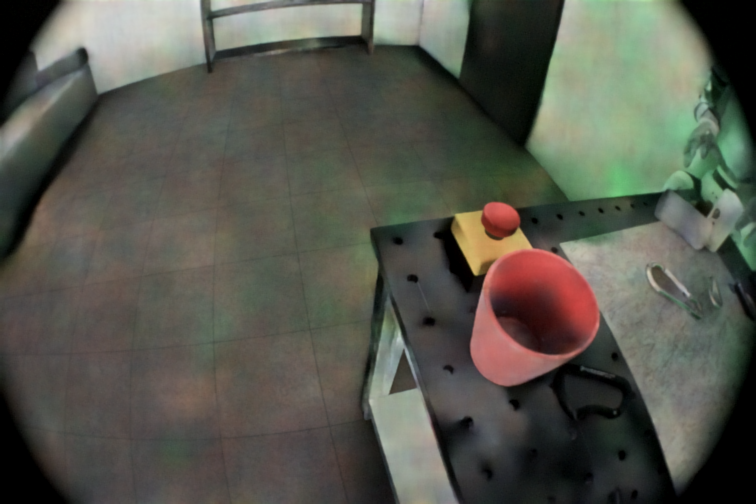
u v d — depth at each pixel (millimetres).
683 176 701
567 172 1657
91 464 715
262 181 1621
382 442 716
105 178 1630
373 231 430
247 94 2250
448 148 1884
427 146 1880
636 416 276
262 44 2756
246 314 1168
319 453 888
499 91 2033
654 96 974
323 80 2412
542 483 242
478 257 342
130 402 899
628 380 306
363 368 1073
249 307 1187
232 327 1131
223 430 899
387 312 484
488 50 2015
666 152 996
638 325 351
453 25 2427
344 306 1216
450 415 291
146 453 800
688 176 697
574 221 468
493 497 238
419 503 621
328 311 1200
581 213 488
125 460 764
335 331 1152
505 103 2005
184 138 1875
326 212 1505
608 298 378
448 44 2596
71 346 979
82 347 988
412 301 369
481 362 300
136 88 2491
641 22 880
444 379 314
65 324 1033
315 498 796
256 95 2236
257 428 918
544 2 1360
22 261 1197
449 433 280
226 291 1221
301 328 1151
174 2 2188
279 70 2551
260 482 810
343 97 2225
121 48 2300
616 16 997
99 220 1414
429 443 717
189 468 800
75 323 1046
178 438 856
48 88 1825
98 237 1343
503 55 1877
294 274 1290
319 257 1347
